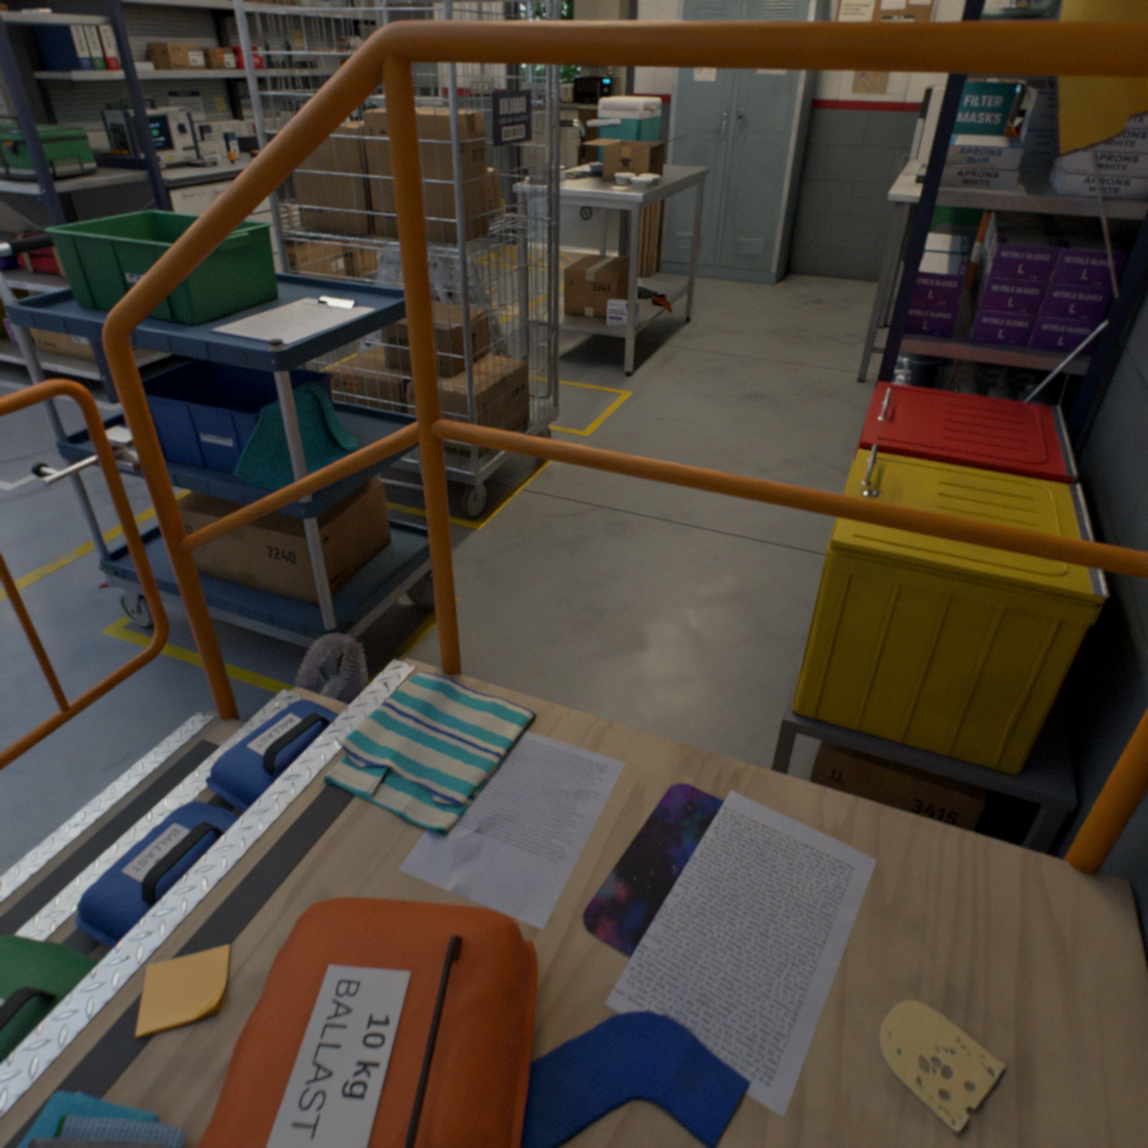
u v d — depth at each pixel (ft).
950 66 2.263
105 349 4.246
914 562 3.964
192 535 4.824
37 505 9.468
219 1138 2.238
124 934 3.535
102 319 5.781
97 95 13.284
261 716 4.938
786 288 18.956
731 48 2.435
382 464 6.284
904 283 5.893
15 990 3.160
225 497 5.856
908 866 3.441
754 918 3.210
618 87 32.095
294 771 3.837
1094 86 2.656
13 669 6.969
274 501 4.342
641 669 7.088
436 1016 2.332
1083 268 5.561
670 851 3.477
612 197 12.101
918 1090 2.686
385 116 7.373
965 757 4.419
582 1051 2.769
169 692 6.748
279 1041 2.424
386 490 9.918
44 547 8.676
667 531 9.158
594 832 3.568
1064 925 3.216
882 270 12.489
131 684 6.826
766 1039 2.816
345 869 3.389
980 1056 2.778
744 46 2.417
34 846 5.429
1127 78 2.643
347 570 6.841
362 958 2.628
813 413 12.278
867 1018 2.892
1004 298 5.844
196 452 6.091
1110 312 5.478
